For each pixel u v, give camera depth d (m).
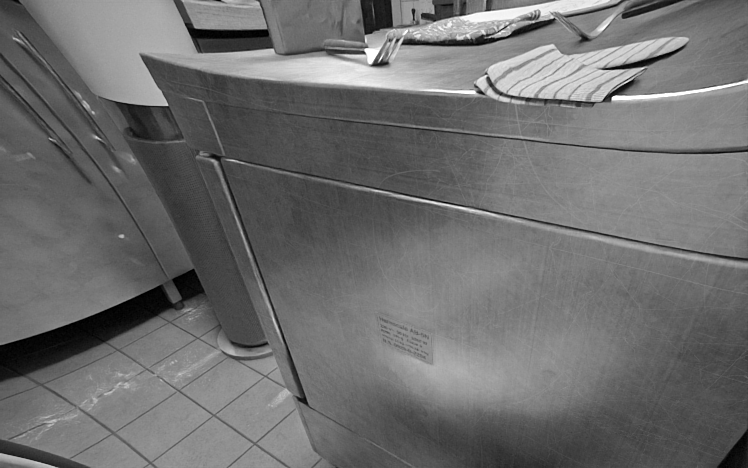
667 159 0.267
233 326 1.425
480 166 0.342
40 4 0.940
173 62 0.493
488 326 0.437
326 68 0.460
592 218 0.314
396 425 0.688
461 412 0.557
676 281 0.303
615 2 0.626
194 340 1.583
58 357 1.548
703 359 0.325
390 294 0.501
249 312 1.390
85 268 1.427
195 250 1.238
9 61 1.257
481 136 0.327
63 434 1.269
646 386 0.368
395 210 0.420
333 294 0.573
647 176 0.278
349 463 0.921
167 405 1.327
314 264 0.558
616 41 0.420
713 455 0.370
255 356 1.461
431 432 0.634
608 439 0.431
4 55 1.253
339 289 0.558
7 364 1.532
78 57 0.975
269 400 1.316
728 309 0.295
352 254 0.500
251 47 1.631
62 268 1.389
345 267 0.522
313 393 0.813
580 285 0.349
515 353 0.437
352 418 0.774
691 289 0.300
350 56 0.533
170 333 1.623
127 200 1.453
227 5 1.523
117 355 1.538
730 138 0.248
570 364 0.403
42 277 1.367
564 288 0.359
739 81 0.240
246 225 0.601
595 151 0.287
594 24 0.541
